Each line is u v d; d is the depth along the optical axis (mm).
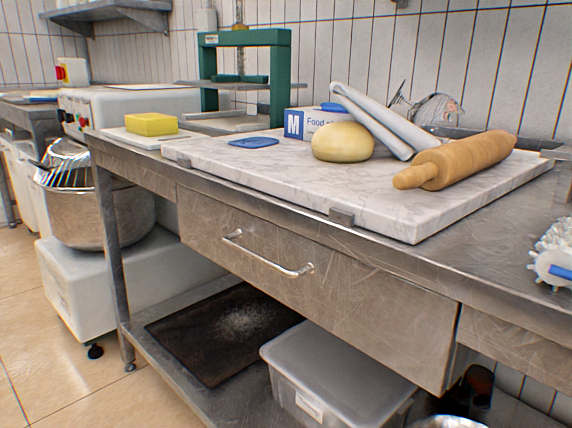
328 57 1370
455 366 516
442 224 541
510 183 703
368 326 571
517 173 726
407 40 1157
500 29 982
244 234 741
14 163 2315
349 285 579
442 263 460
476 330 454
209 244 842
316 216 590
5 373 1503
